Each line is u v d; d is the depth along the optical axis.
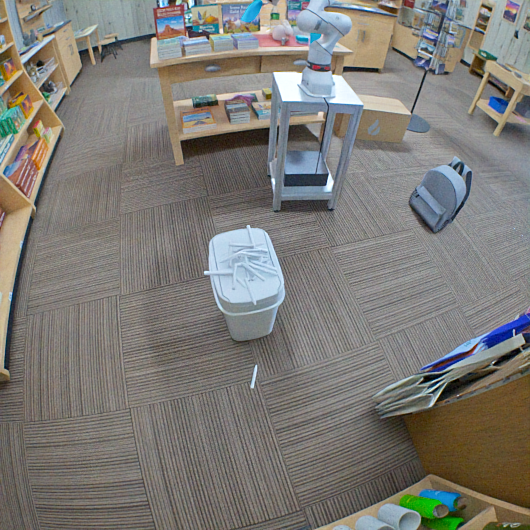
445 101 3.210
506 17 3.258
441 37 1.979
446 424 0.862
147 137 2.303
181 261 1.593
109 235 1.681
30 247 1.607
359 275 1.585
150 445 1.058
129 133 2.349
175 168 2.053
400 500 0.841
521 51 3.389
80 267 1.541
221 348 1.329
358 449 1.082
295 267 1.599
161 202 1.849
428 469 0.978
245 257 1.065
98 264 1.558
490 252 1.731
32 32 2.069
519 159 2.569
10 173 1.626
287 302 1.478
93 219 1.753
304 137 2.345
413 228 1.809
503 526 0.435
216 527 0.882
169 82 1.547
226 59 1.537
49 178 2.004
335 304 1.480
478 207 1.990
